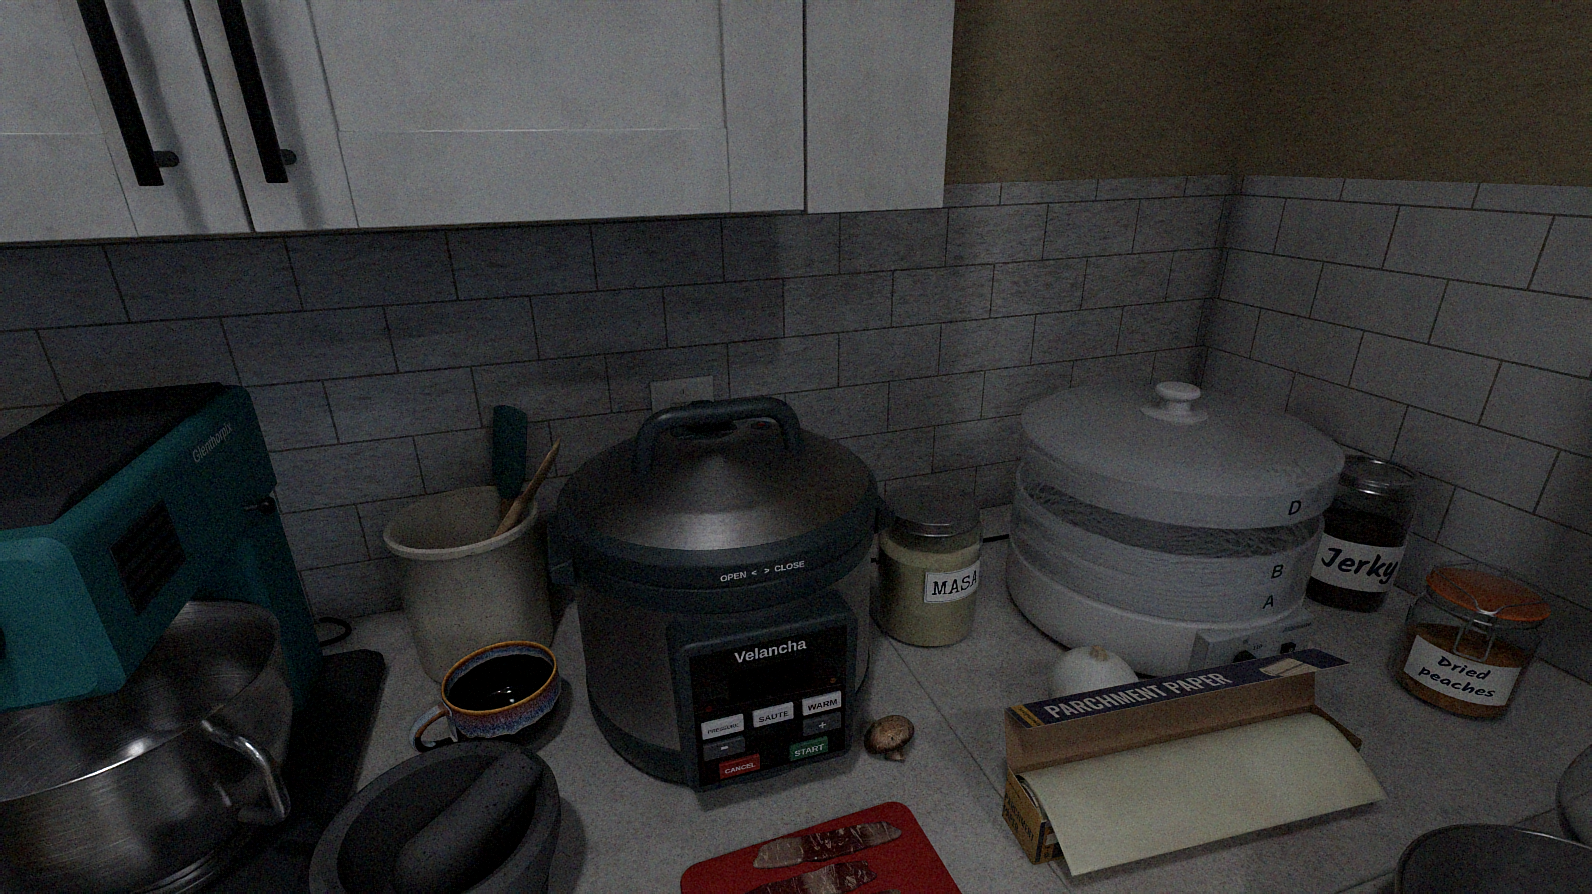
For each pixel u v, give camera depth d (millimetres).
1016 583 892
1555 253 761
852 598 655
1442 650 727
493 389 876
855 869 579
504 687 766
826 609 598
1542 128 759
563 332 877
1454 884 522
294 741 686
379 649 865
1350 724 732
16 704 431
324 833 518
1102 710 596
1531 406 796
